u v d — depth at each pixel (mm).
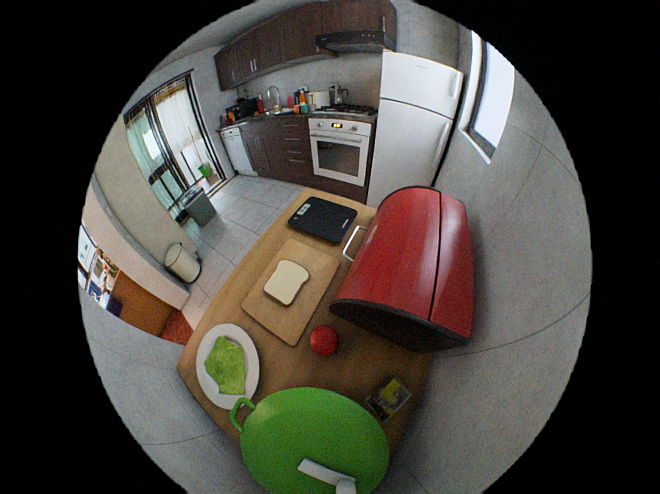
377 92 1071
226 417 241
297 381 309
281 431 147
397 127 879
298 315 378
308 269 445
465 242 272
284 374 316
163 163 1049
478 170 345
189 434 132
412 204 356
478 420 99
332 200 620
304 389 189
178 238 1121
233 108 1379
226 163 2054
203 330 357
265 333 365
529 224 127
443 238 276
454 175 600
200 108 1108
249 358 317
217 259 1402
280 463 117
